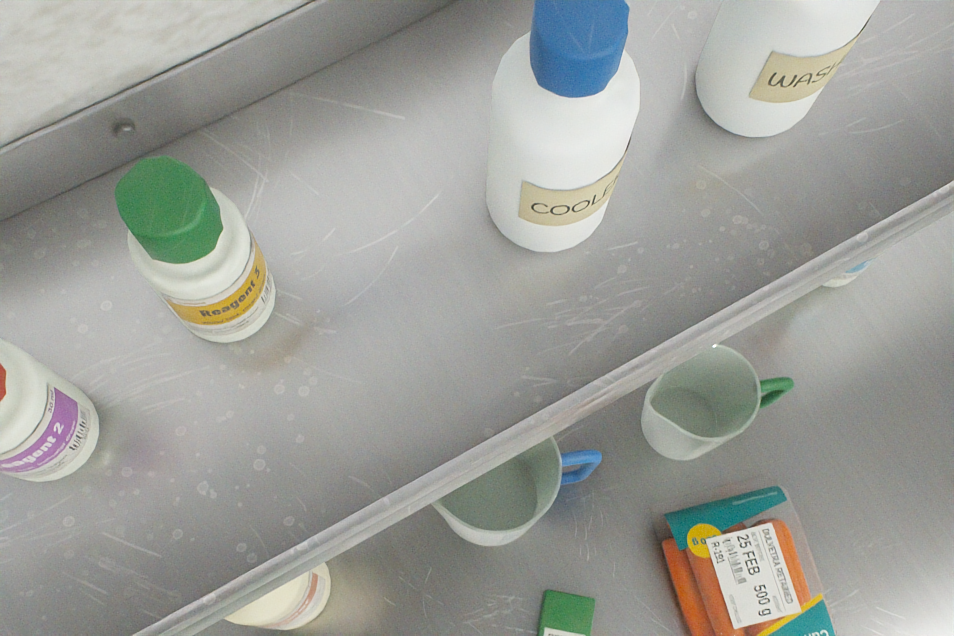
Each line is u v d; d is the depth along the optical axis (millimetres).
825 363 916
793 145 439
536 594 867
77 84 385
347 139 438
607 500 886
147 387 412
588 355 417
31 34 353
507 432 394
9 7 339
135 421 409
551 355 417
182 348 416
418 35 450
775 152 438
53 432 362
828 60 383
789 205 433
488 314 421
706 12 453
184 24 385
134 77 396
